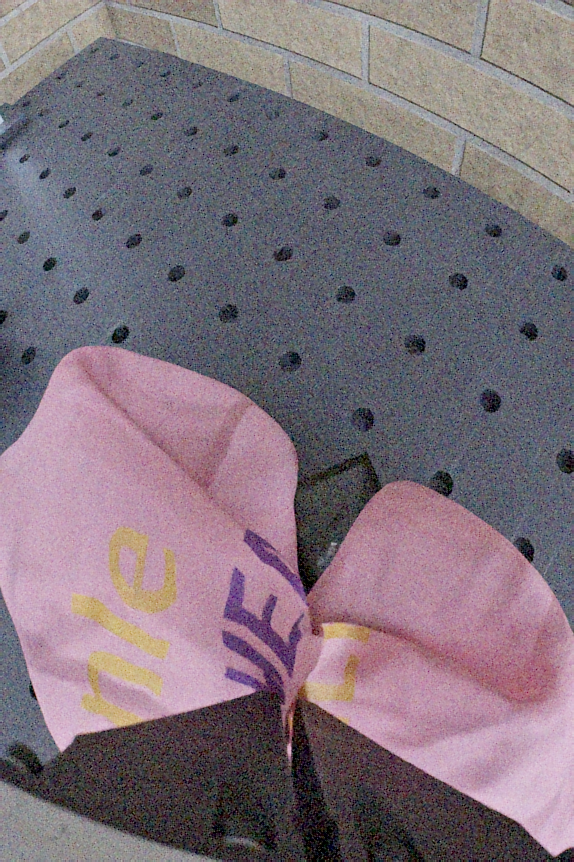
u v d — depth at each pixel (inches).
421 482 8.78
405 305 10.35
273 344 10.28
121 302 11.26
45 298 11.69
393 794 2.39
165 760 2.17
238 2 18.09
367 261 10.94
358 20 14.90
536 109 12.53
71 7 23.43
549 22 10.28
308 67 18.35
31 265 12.31
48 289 11.81
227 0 18.41
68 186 13.58
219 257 11.46
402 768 2.81
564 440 8.76
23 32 22.11
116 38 27.14
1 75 22.65
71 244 12.40
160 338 10.68
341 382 9.76
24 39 22.43
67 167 14.04
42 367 10.78
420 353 9.84
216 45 21.29
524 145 13.76
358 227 11.40
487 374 9.50
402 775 2.69
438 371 9.64
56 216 13.04
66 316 11.33
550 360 9.48
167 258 11.66
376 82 16.48
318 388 9.76
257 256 11.34
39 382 10.62
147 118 14.54
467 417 9.18
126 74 16.20
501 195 15.92
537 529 8.17
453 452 8.94
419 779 2.66
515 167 14.63
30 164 14.54
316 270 10.98
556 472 8.54
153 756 2.17
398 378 9.67
